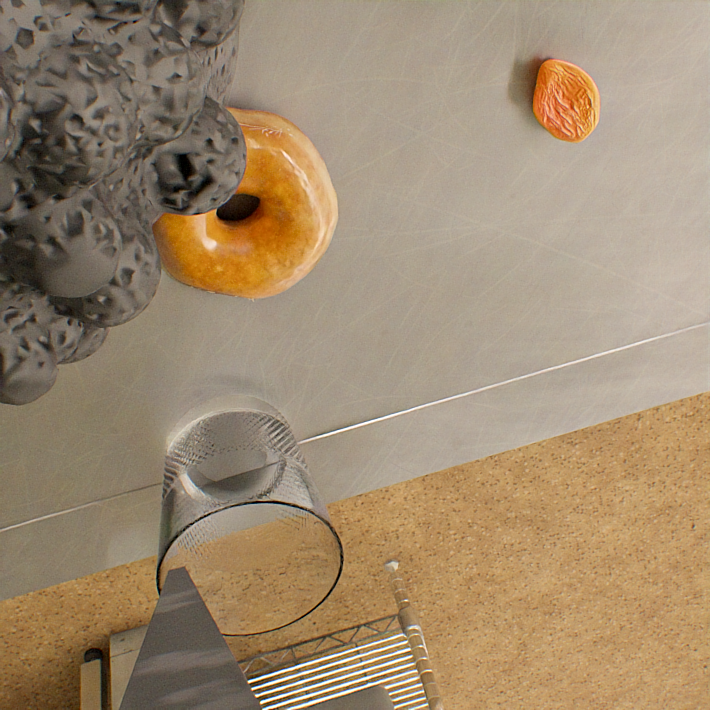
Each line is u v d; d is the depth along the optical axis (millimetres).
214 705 70
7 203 282
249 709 69
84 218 289
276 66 465
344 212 513
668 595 2210
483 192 523
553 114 498
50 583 608
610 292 575
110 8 280
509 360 587
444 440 609
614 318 585
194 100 297
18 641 1896
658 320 593
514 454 1888
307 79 471
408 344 566
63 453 560
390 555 1969
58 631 1902
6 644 1894
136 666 79
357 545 1936
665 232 560
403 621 1856
